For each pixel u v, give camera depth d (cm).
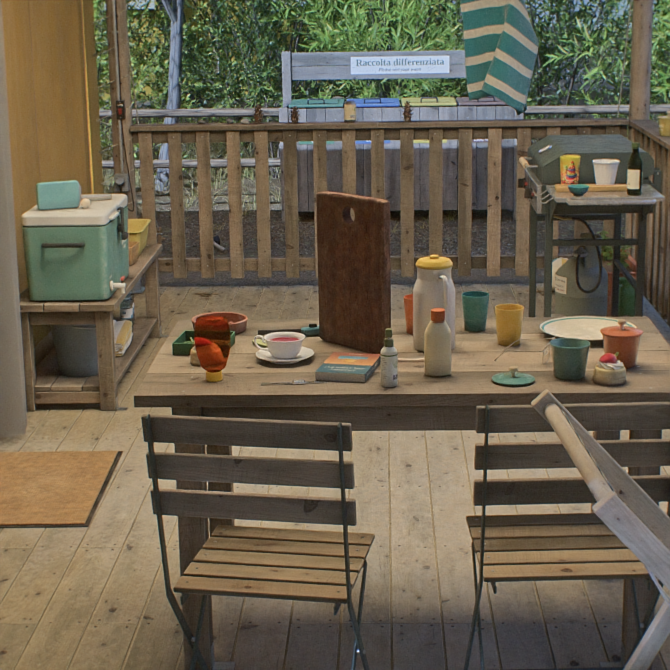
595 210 592.1
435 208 787.6
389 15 1115.3
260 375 358.4
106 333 578.5
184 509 298.3
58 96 699.8
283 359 369.7
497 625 390.2
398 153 1001.4
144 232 678.5
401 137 778.7
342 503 287.7
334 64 1031.2
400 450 533.1
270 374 359.2
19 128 625.6
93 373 600.6
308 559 320.1
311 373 359.5
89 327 592.6
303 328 395.4
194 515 298.5
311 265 799.5
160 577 424.8
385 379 345.8
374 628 389.6
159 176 1173.7
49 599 411.0
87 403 598.6
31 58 647.5
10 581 423.7
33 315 578.9
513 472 507.9
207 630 363.3
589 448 264.2
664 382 346.7
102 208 581.9
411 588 414.4
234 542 330.3
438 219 789.0
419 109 993.7
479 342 386.5
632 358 358.6
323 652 376.4
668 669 364.3
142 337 663.3
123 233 595.1
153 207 792.5
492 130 776.2
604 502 210.4
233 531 336.8
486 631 386.8
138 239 663.0
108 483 503.6
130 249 645.0
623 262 730.8
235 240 795.5
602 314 641.8
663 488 301.5
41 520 467.5
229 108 1049.8
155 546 447.7
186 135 784.0
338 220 376.7
